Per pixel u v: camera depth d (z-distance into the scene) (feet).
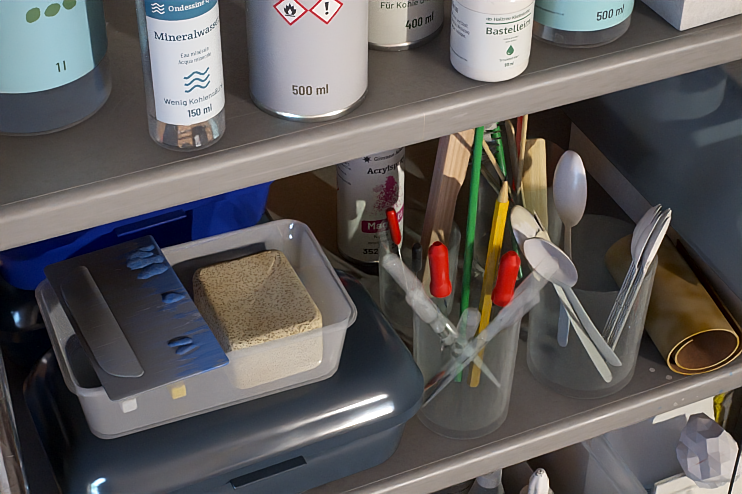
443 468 3.350
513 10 2.637
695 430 4.212
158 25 2.397
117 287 3.098
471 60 2.708
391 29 2.786
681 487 4.247
